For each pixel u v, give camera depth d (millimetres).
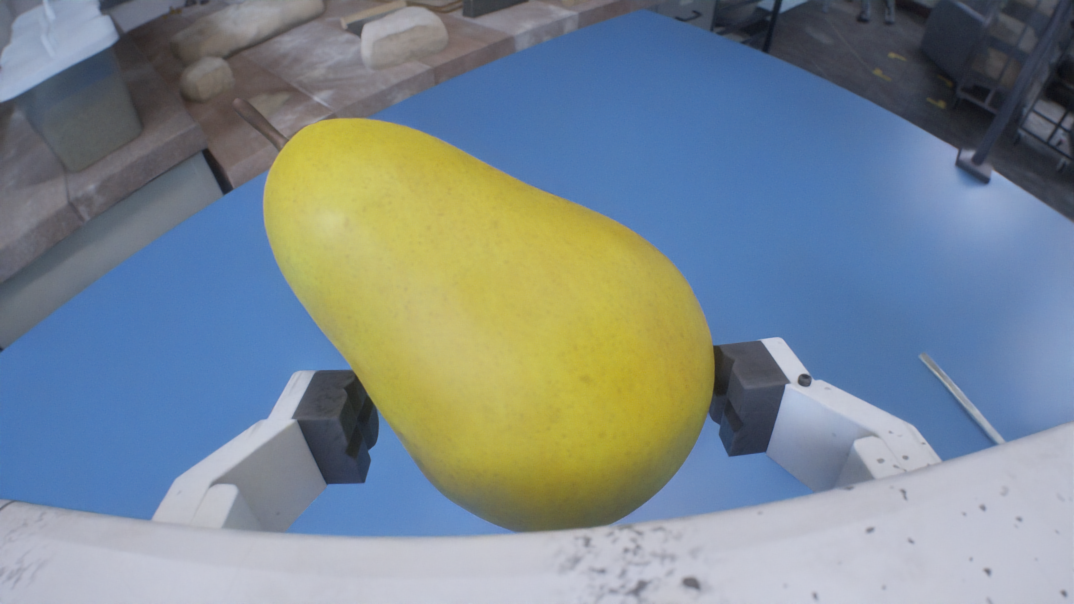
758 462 332
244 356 380
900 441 67
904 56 3341
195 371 368
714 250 466
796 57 3008
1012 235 507
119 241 557
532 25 937
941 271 458
